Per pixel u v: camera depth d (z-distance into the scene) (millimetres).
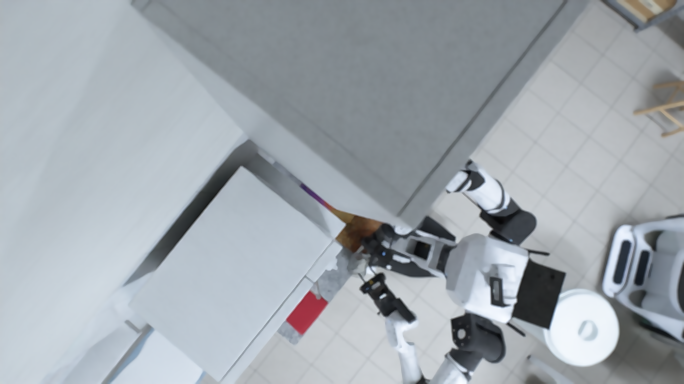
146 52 322
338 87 262
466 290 1060
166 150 505
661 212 2372
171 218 761
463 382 1036
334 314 2332
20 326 487
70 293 560
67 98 279
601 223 2367
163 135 465
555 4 265
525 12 265
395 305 1183
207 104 517
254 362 2314
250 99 261
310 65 263
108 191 440
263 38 264
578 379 2309
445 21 265
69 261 480
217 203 776
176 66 380
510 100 263
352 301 2337
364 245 1276
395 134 260
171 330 761
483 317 1053
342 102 261
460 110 261
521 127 2404
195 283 766
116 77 311
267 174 1040
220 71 262
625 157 2393
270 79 262
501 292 923
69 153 327
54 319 578
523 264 1029
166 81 383
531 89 2419
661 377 2309
